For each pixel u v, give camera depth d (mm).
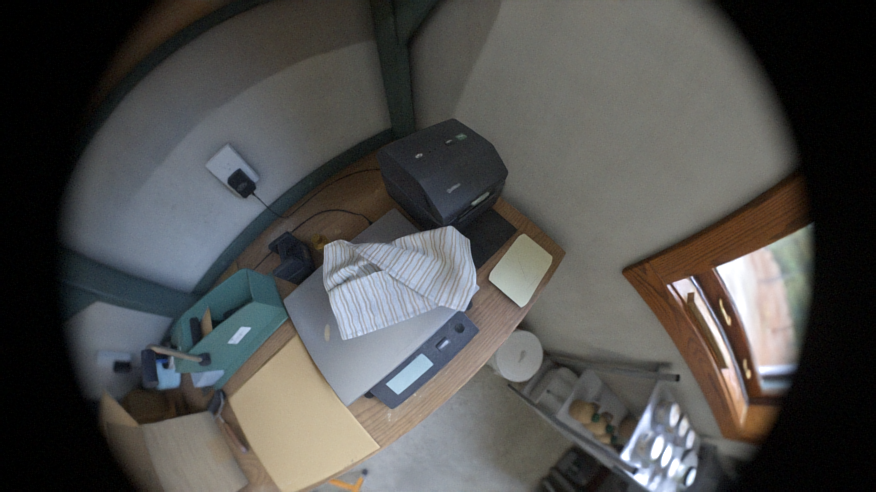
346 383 230
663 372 252
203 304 204
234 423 189
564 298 530
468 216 353
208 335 172
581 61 127
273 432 203
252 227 380
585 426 440
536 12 106
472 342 306
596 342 497
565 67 150
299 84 247
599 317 427
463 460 746
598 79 130
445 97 361
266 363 270
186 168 160
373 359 249
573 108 191
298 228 413
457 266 282
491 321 320
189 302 256
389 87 370
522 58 183
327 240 353
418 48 280
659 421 171
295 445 199
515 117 284
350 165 509
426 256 310
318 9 135
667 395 209
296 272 314
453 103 361
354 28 212
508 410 889
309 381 266
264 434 196
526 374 693
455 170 285
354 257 313
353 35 226
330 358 246
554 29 114
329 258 315
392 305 281
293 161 378
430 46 260
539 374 868
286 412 230
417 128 531
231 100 163
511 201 464
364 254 289
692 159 85
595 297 404
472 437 821
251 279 267
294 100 267
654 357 276
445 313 280
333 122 383
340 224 414
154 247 148
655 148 126
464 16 167
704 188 85
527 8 107
